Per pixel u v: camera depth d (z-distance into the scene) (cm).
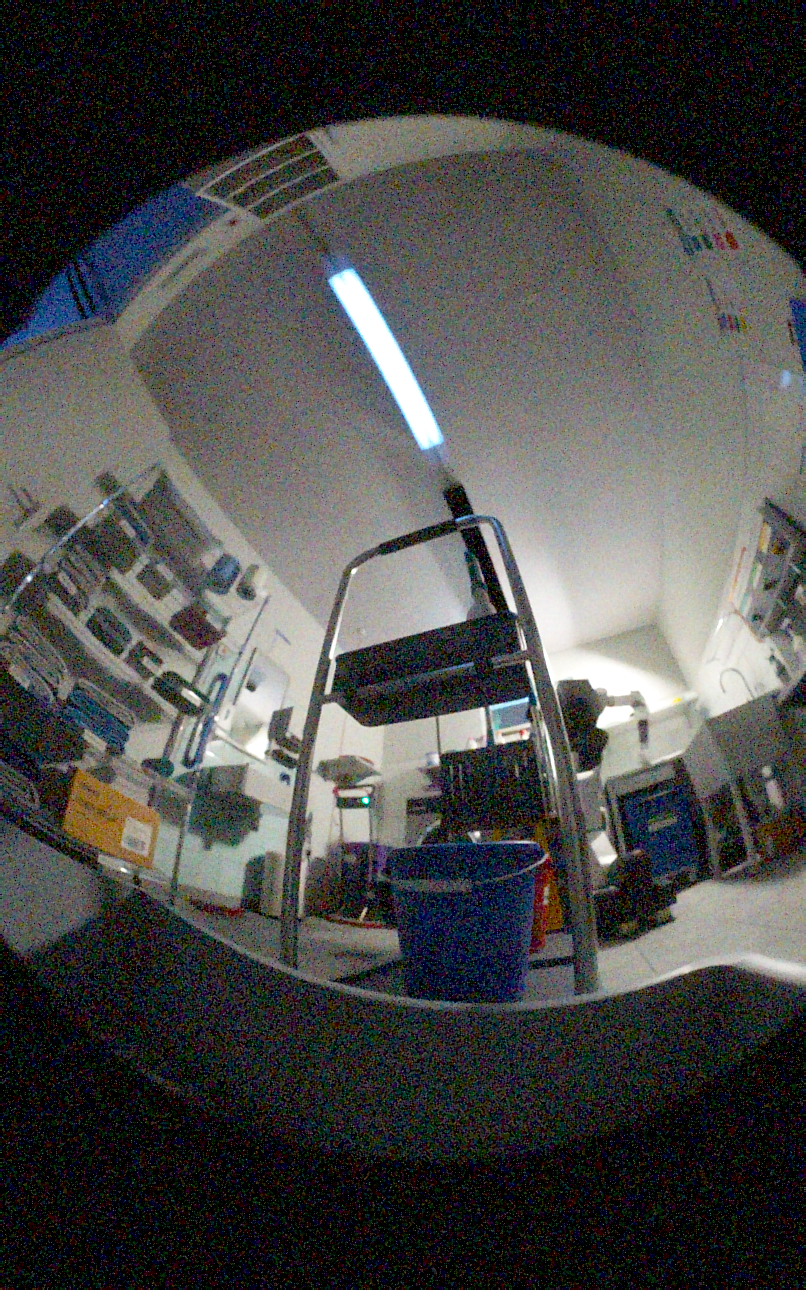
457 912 31.0
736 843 136.7
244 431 162.8
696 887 100.9
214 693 169.8
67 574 68.6
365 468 192.6
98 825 57.5
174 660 147.7
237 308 96.0
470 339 129.9
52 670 60.0
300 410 158.5
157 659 108.6
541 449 181.1
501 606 272.5
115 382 70.4
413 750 328.9
